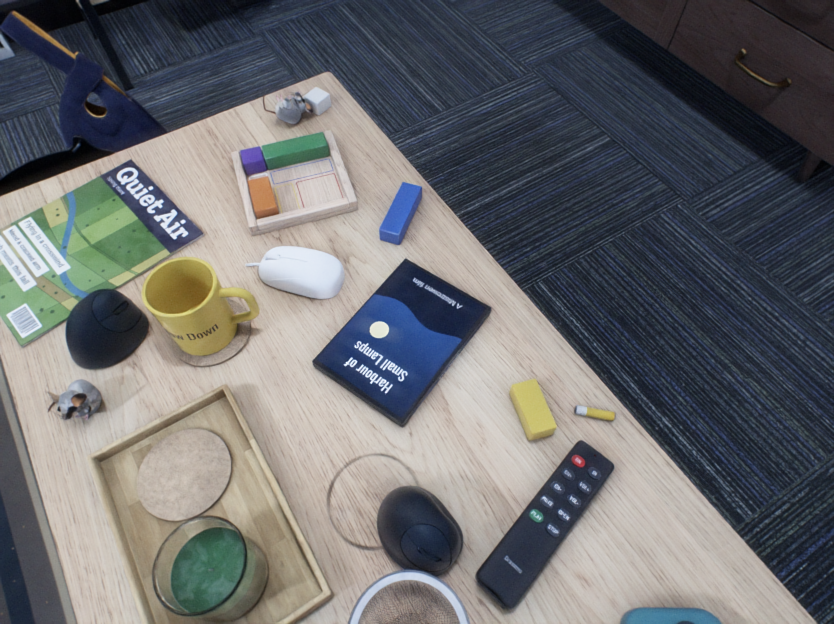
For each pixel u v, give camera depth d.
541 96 1.654
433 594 0.571
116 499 0.617
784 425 1.140
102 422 0.668
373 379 0.676
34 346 0.721
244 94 1.673
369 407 0.674
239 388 0.688
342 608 0.566
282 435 0.657
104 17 1.870
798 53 1.265
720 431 1.135
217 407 0.670
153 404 0.679
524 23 1.834
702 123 1.587
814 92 1.274
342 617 0.562
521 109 1.627
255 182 0.818
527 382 0.662
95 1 1.507
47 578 1.011
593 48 1.764
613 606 0.565
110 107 1.336
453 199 1.456
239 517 0.606
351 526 0.605
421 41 1.793
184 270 0.680
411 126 1.597
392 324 0.714
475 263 0.780
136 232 0.808
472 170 1.508
